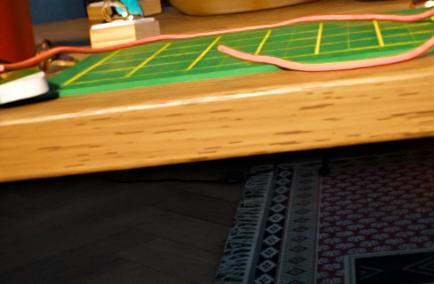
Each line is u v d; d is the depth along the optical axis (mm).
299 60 352
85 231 2463
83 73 403
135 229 2419
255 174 2750
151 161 330
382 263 1928
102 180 2975
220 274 2004
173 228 2382
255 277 1951
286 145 323
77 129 331
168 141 328
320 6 577
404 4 524
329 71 333
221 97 322
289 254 2057
